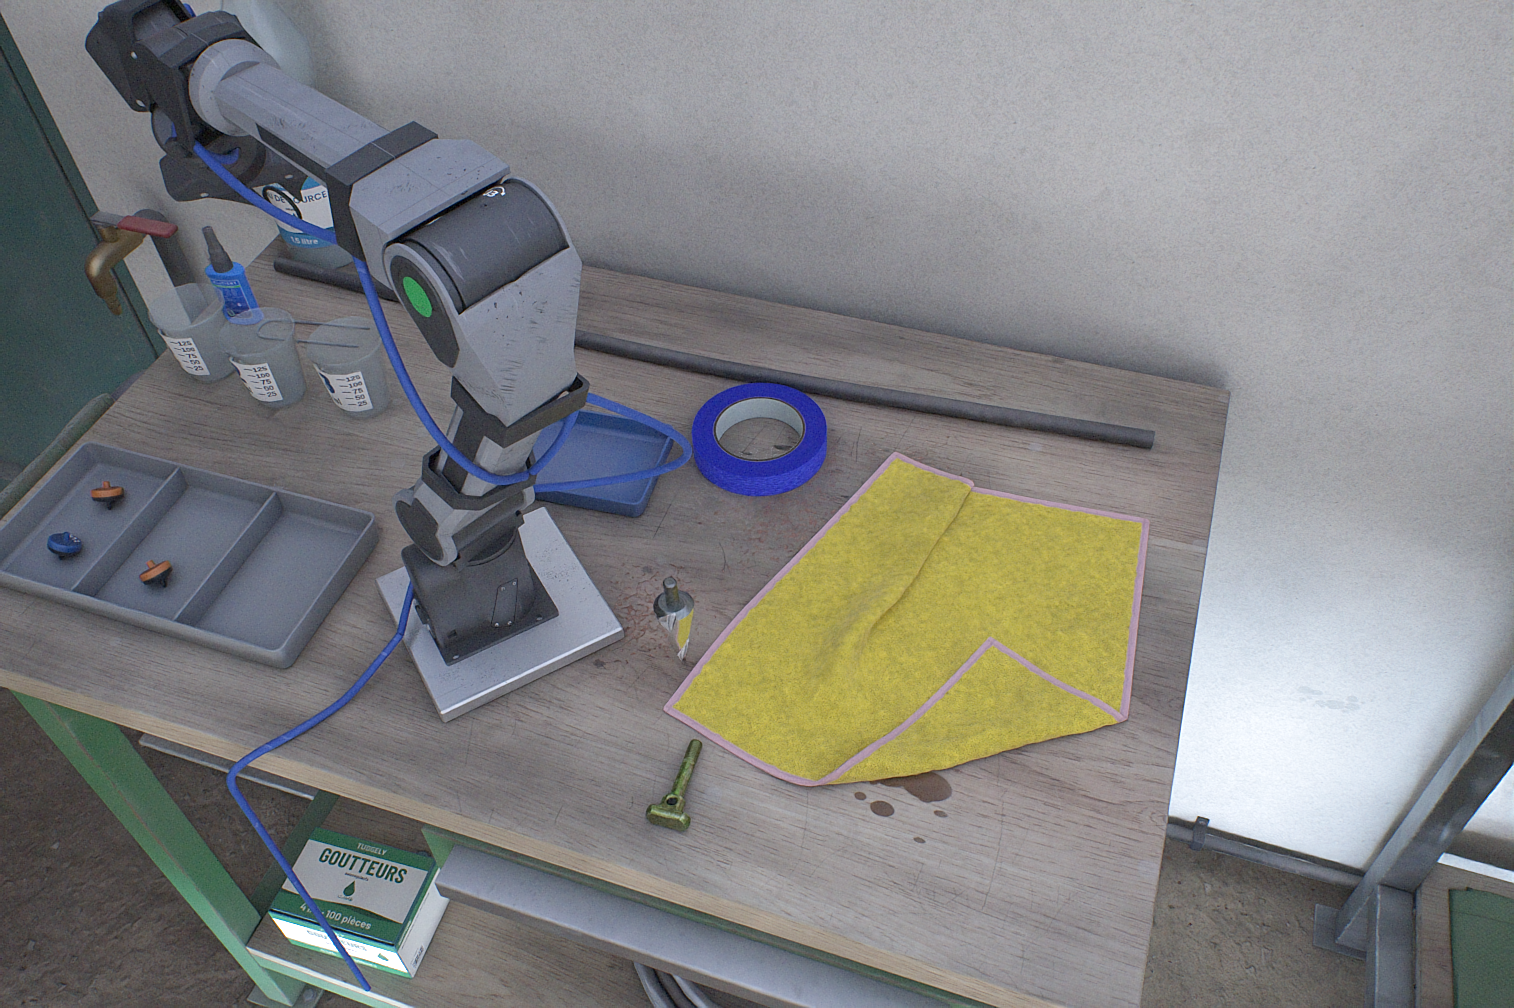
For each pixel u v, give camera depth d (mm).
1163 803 899
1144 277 1144
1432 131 966
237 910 1493
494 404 715
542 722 963
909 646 993
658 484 1123
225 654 1017
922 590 1029
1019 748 933
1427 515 1229
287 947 1519
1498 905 1488
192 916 1761
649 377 1216
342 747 955
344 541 1088
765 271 1288
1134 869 867
